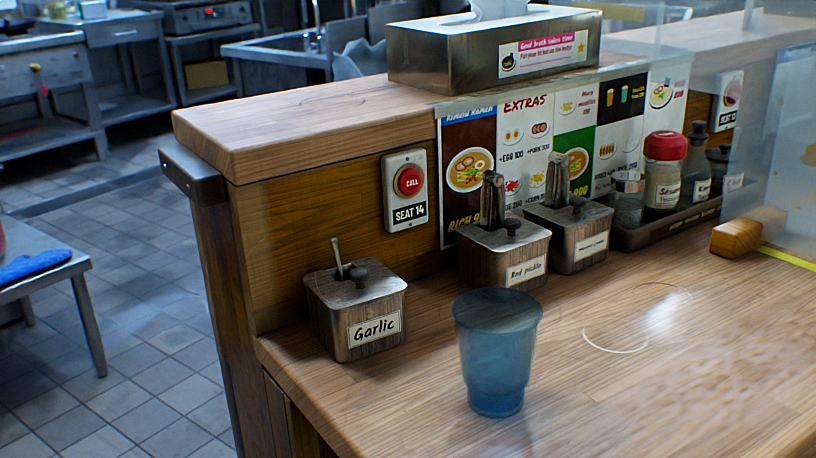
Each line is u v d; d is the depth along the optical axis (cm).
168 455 184.6
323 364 65.8
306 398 62.4
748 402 58.2
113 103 465.3
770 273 78.2
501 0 84.1
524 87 80.0
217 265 77.3
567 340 67.8
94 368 222.8
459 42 75.4
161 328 243.4
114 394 209.9
